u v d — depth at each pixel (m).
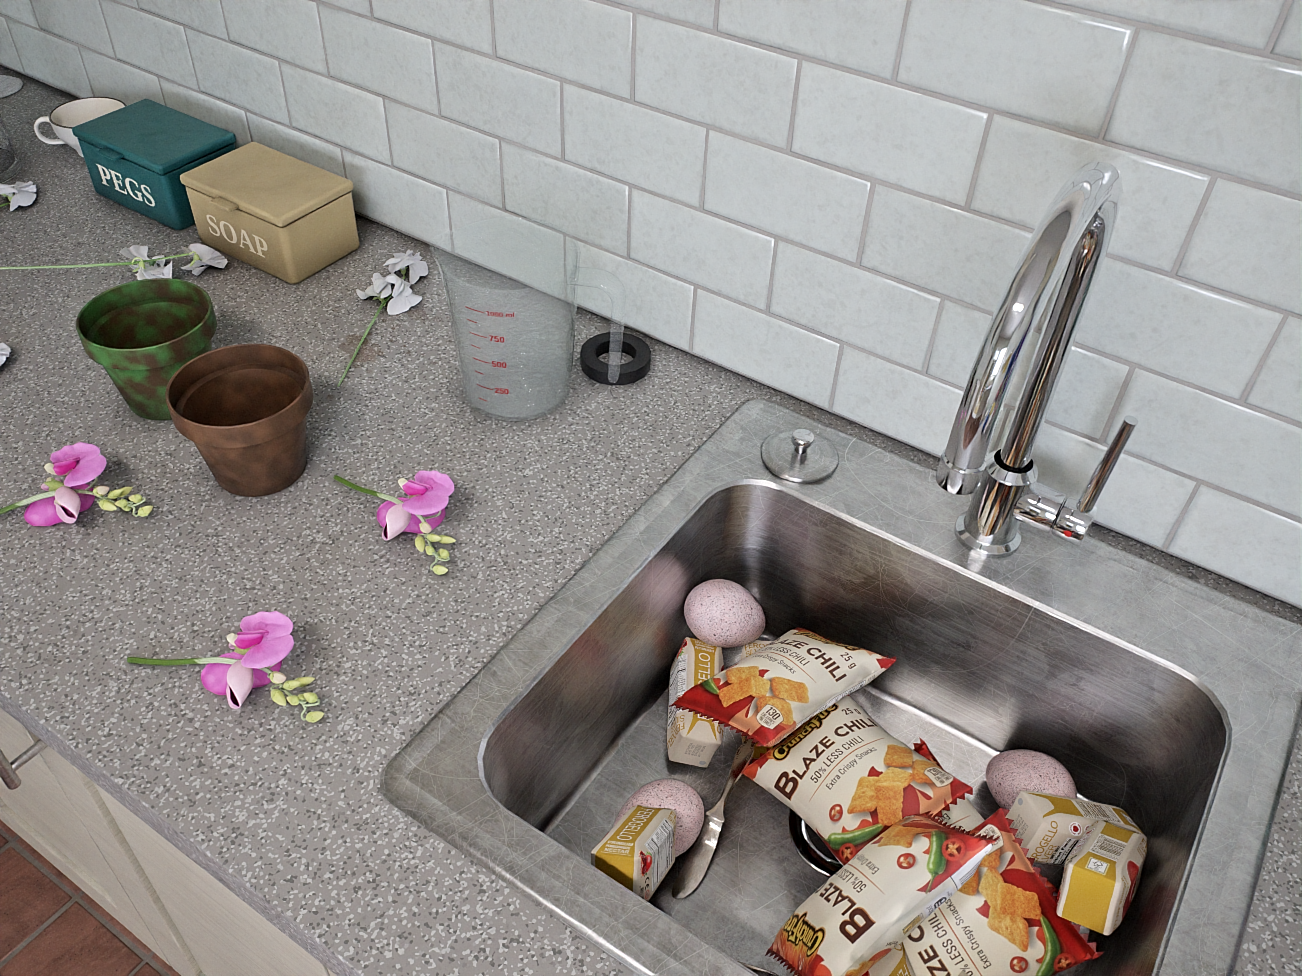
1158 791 0.844
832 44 0.800
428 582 0.839
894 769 0.815
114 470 0.918
